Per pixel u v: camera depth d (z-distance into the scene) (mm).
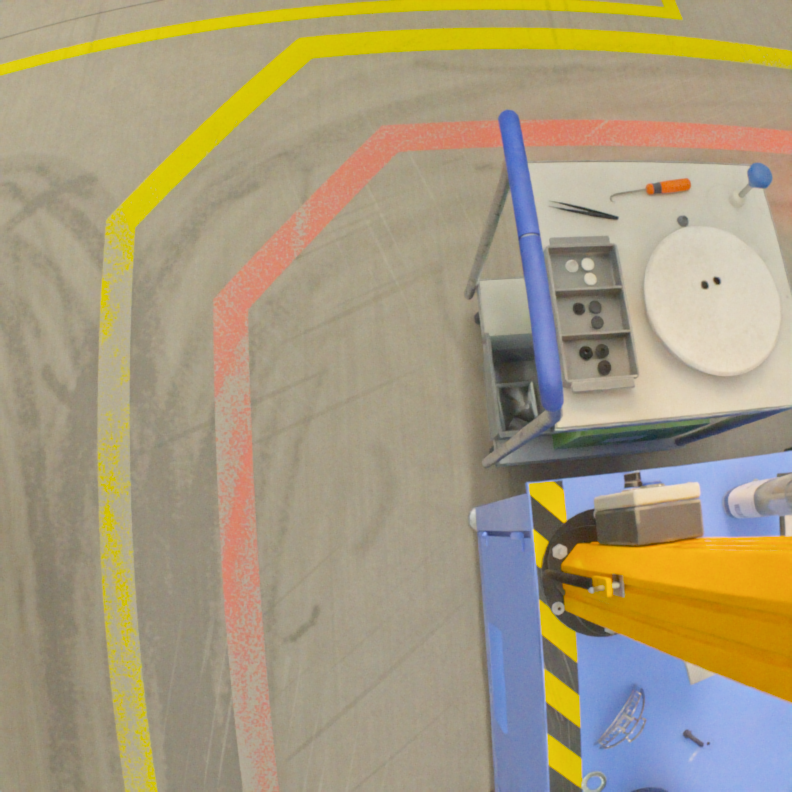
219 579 1698
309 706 1626
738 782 826
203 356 1824
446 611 1676
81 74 2045
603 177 1075
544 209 1062
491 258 1875
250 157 1953
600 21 2067
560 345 978
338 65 2023
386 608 1680
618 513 721
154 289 1867
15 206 1938
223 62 2035
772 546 432
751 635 378
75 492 1747
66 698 1624
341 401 1794
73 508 1738
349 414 1786
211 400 1798
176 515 1733
